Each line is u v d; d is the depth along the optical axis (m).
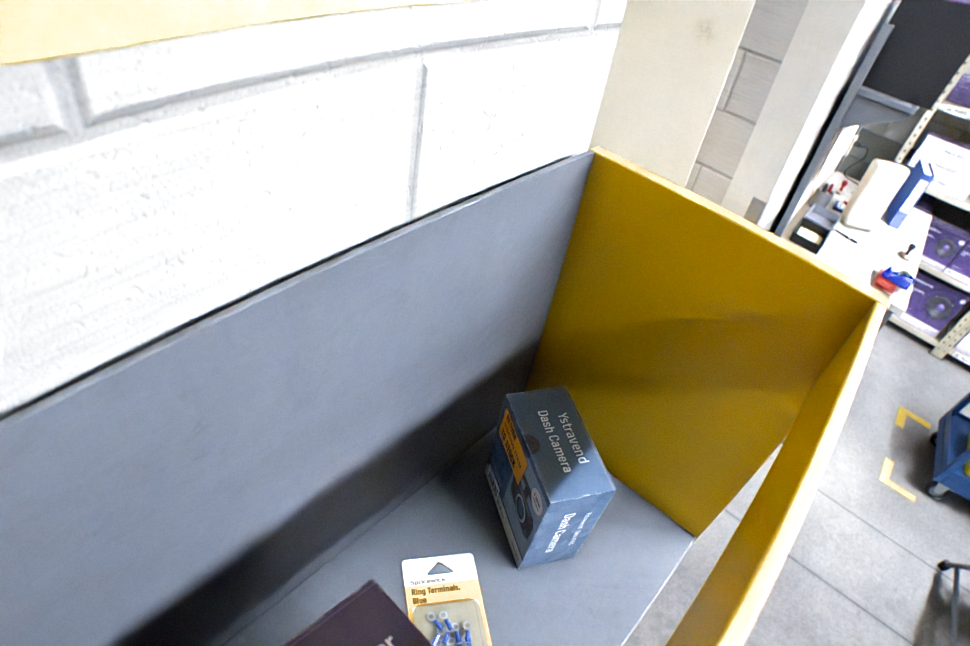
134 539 0.332
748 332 0.495
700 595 0.302
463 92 0.380
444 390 0.564
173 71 0.227
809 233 2.238
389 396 0.486
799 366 0.473
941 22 1.537
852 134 2.326
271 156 0.294
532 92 0.440
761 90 1.583
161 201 0.259
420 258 0.406
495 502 0.662
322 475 0.473
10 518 0.252
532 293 0.595
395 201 0.393
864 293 0.407
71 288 0.245
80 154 0.216
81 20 0.188
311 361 0.377
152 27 0.208
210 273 0.306
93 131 0.215
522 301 0.587
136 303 0.279
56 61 0.191
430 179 0.408
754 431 0.537
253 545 0.449
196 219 0.280
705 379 0.552
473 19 0.345
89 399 0.255
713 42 0.865
